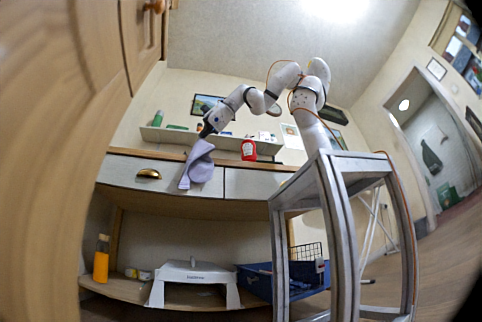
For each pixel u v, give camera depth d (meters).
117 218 0.857
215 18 1.451
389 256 0.855
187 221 1.026
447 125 1.021
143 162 0.601
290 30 1.516
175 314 0.575
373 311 0.172
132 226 0.915
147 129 1.167
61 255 0.080
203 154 0.596
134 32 0.181
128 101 0.233
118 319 0.357
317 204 0.526
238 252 0.969
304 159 1.551
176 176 0.601
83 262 0.518
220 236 1.012
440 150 1.238
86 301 0.384
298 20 1.385
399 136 1.426
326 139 0.475
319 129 0.498
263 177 0.676
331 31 1.406
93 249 0.645
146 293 0.464
